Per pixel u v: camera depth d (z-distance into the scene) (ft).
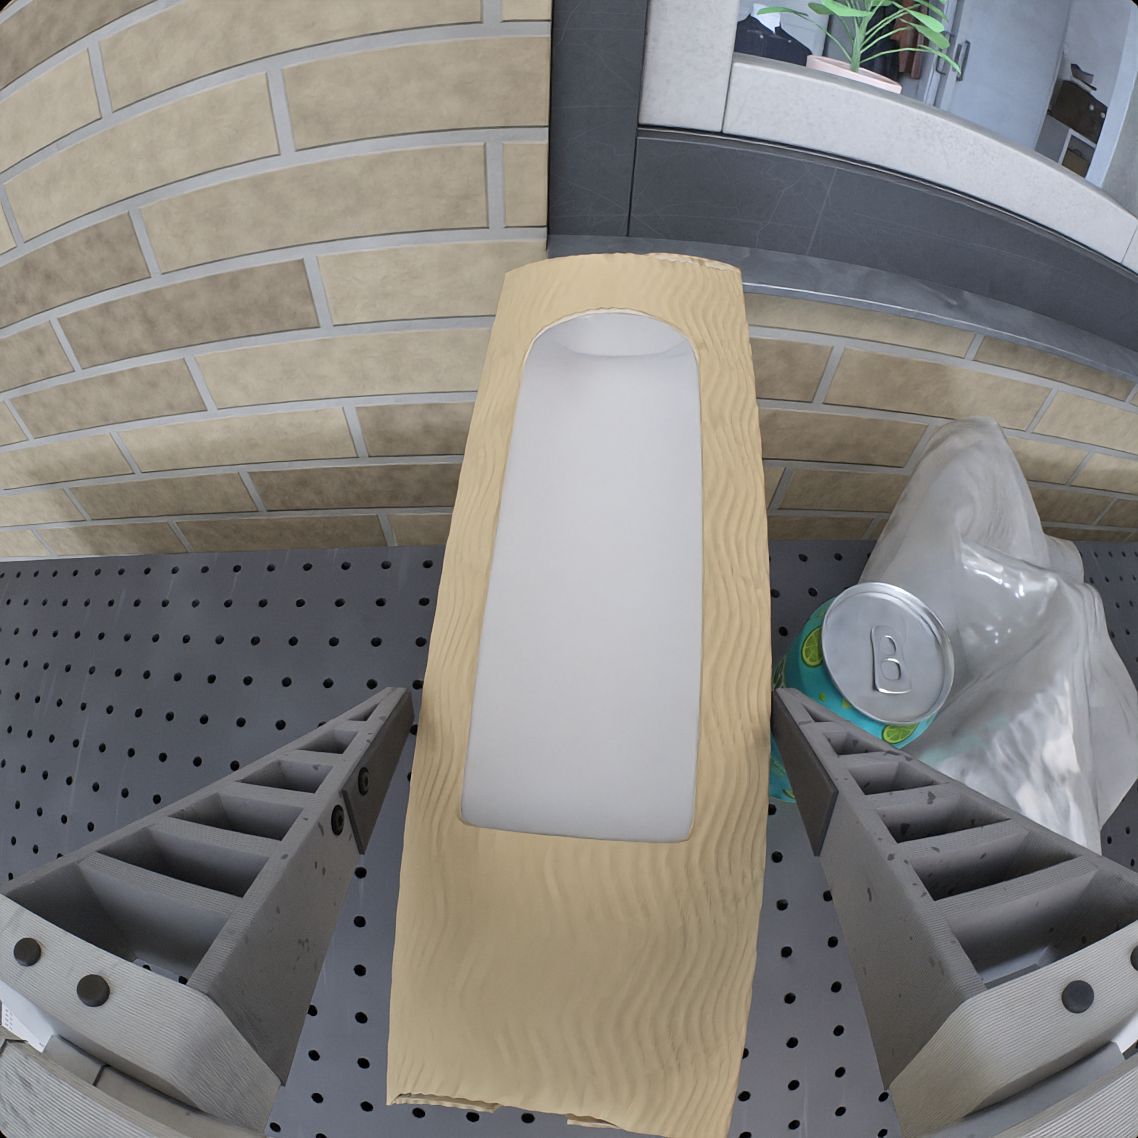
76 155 0.723
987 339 1.242
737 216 1.095
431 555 1.188
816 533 1.950
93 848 0.190
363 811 0.292
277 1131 0.580
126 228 0.919
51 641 1.030
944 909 0.173
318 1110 0.617
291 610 1.110
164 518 1.772
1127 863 0.806
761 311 1.246
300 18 0.640
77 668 1.003
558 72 0.835
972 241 1.060
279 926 0.193
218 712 0.987
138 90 0.658
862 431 1.552
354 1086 0.653
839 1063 0.682
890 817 0.247
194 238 0.989
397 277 1.155
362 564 1.172
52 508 1.667
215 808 0.253
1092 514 1.844
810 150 1.015
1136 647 1.105
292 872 0.212
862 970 0.205
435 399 1.453
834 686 0.668
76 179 0.771
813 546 1.232
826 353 1.335
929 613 0.719
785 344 1.320
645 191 1.055
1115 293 1.067
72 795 0.856
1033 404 1.408
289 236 1.035
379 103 0.822
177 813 0.233
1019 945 0.178
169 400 1.359
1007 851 0.207
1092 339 1.180
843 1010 0.737
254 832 0.261
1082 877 0.166
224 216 0.963
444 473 1.679
